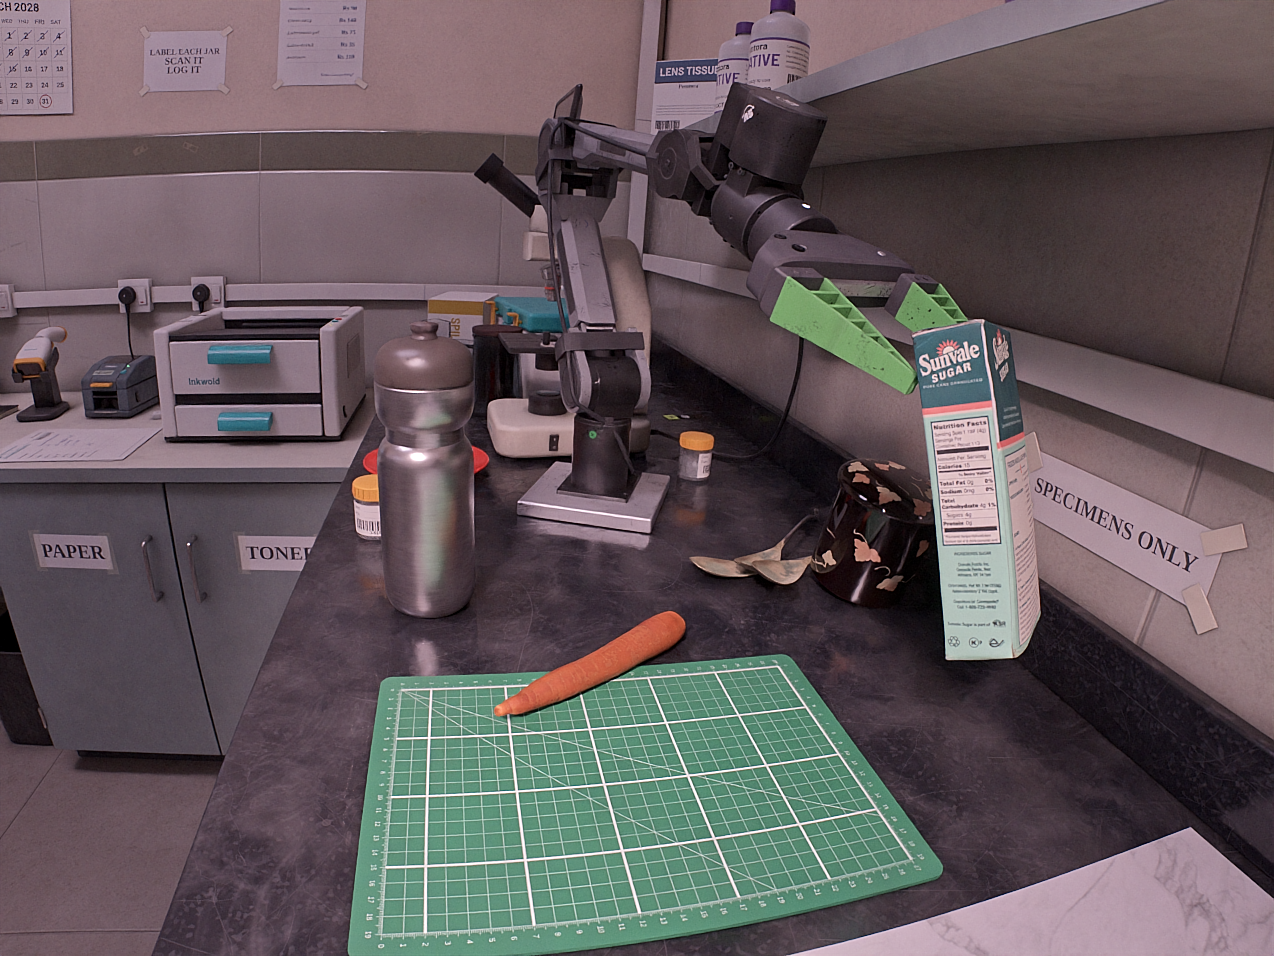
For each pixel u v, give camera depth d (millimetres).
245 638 1238
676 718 442
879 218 750
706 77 949
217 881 284
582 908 297
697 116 973
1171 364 400
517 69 1561
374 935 269
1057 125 422
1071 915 289
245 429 1213
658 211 1672
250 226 1540
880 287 449
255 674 1267
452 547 521
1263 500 336
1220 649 360
